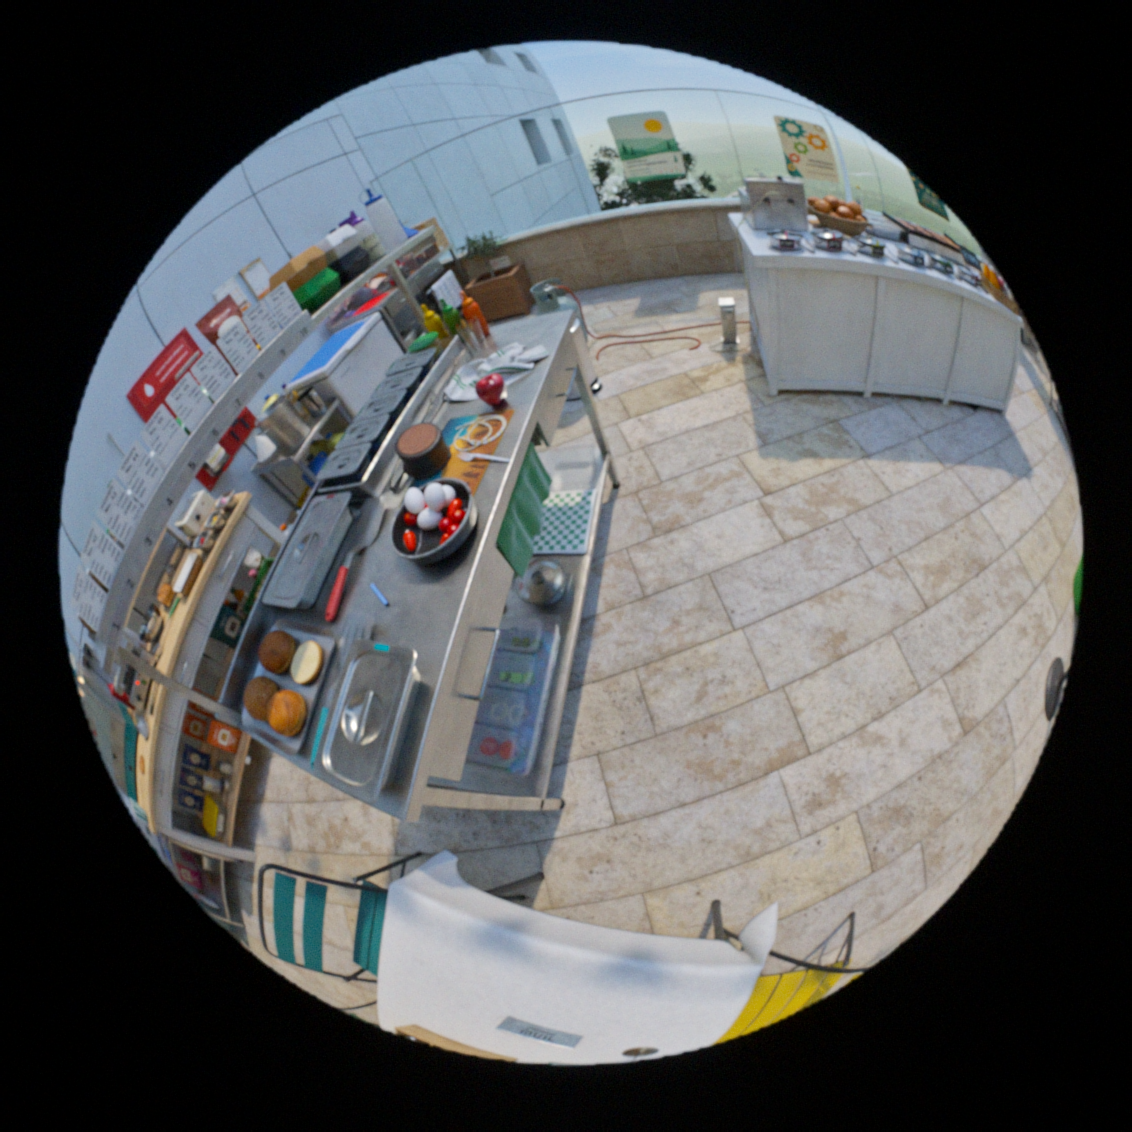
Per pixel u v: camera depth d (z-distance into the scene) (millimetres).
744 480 1798
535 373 1099
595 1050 295
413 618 753
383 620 773
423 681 672
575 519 1625
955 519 1331
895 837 839
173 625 1299
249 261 1804
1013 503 1215
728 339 2385
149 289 1002
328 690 688
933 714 1010
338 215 2447
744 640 1421
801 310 1579
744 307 2637
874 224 1307
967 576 1192
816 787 1059
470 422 1044
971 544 1245
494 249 3242
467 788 1174
